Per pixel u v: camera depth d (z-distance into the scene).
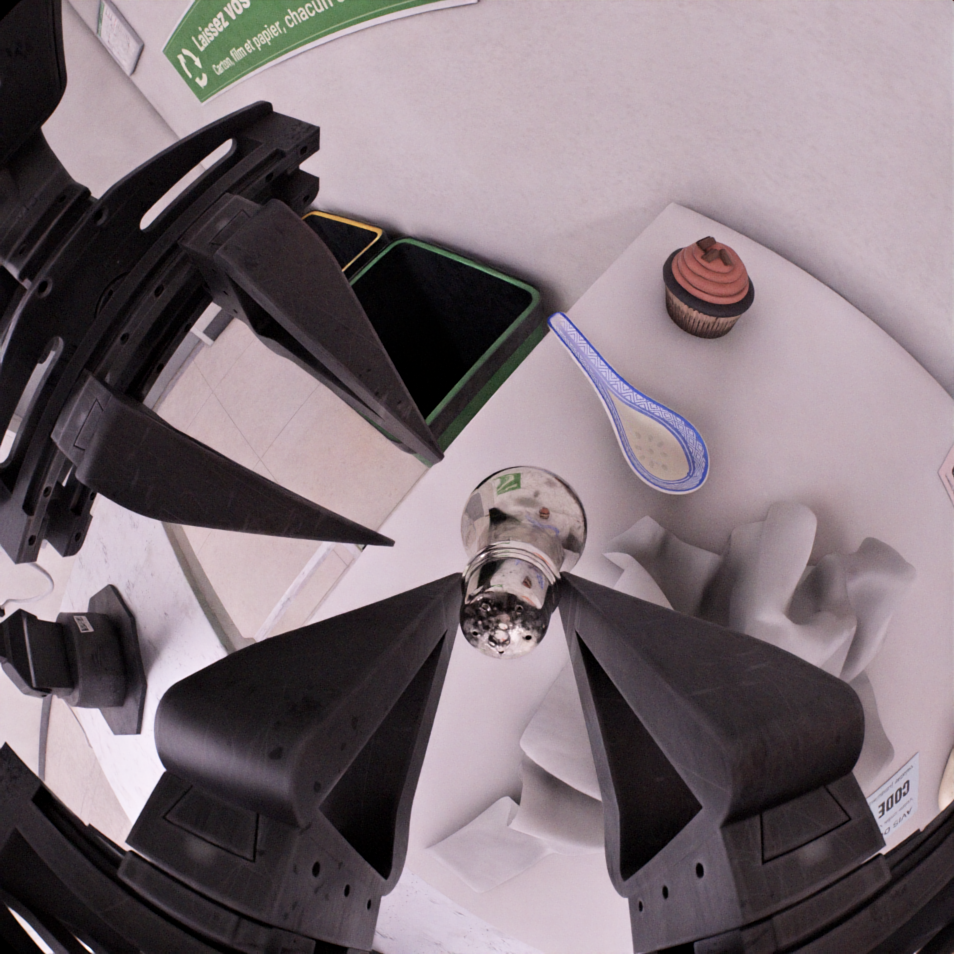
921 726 0.118
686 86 0.182
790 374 0.223
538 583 0.080
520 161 0.392
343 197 0.755
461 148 0.423
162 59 0.361
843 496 0.191
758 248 0.257
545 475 0.132
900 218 0.132
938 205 0.091
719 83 0.160
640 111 0.235
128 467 0.059
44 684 0.199
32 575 1.219
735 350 0.237
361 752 0.060
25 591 1.179
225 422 1.528
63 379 0.057
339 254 0.977
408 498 0.259
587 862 0.161
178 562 0.343
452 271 0.685
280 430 1.422
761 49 0.106
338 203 0.798
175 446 0.066
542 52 0.222
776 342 0.231
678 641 0.051
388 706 0.051
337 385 0.103
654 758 0.056
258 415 1.481
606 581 0.216
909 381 0.192
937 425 0.175
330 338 0.083
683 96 0.193
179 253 0.072
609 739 0.061
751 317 0.241
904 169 0.097
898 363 0.199
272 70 0.380
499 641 0.069
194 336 1.761
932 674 0.128
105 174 0.729
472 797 0.192
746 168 0.218
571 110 0.278
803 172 0.178
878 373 0.203
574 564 0.134
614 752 0.058
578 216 0.424
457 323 0.877
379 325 0.802
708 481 0.218
